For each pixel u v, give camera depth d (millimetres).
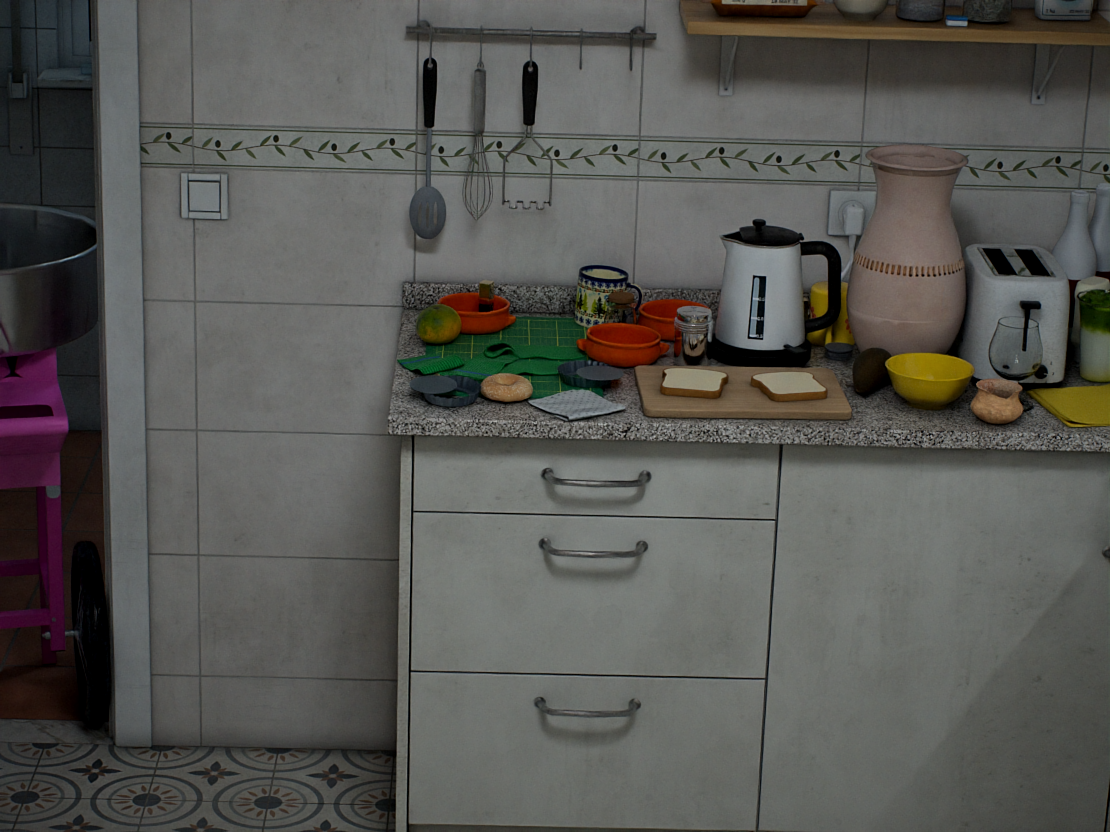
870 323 4366
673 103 4601
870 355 4329
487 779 4381
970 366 4272
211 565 4872
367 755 4979
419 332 4477
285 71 4574
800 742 4366
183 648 4926
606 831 4488
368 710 4973
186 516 4840
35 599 5642
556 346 4492
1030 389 4368
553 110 4602
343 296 4707
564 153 4628
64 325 4803
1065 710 4354
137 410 4761
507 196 4652
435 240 4676
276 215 4657
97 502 6206
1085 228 4527
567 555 4206
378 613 4908
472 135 4615
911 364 4323
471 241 4678
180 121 4600
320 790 4836
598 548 4249
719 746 4367
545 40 4562
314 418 4782
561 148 4625
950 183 4318
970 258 4438
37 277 4721
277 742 4992
